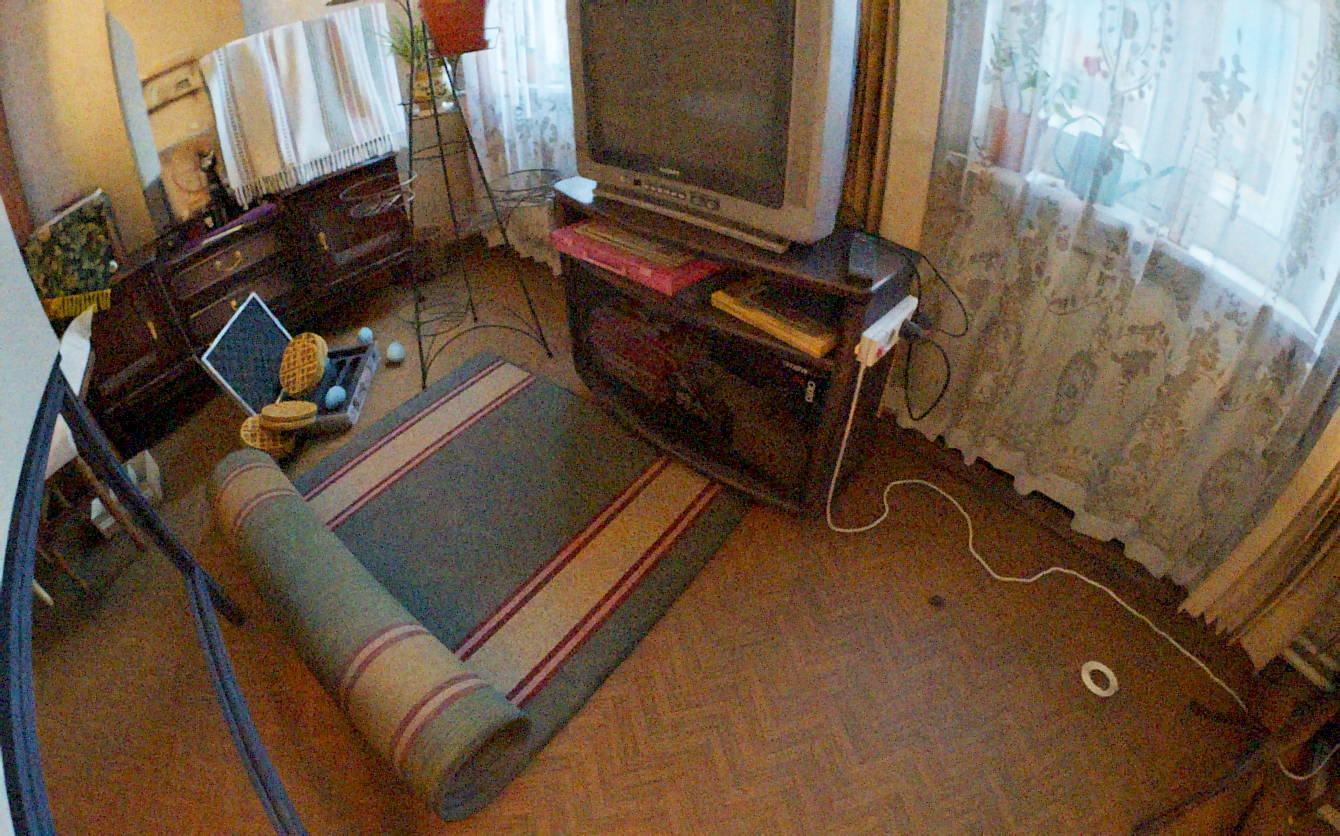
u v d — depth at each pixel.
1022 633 0.945
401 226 1.822
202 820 0.605
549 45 1.706
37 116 0.740
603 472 1.331
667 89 0.844
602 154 1.032
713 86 0.779
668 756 0.827
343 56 1.360
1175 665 0.795
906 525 1.190
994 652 0.923
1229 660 0.751
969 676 0.892
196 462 1.369
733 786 0.781
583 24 0.869
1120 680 0.811
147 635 0.894
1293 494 0.514
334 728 0.822
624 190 1.058
